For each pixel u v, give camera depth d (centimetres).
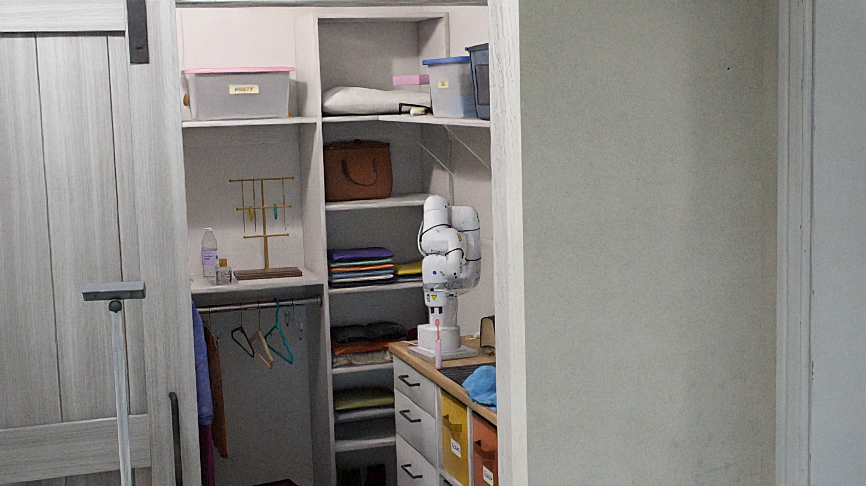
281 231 500.5
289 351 459.0
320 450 498.5
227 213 492.6
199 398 419.7
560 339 177.7
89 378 269.8
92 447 270.0
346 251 483.4
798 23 172.2
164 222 269.6
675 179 180.9
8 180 259.8
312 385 505.1
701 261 183.8
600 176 176.9
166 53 265.7
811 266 175.3
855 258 177.0
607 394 181.2
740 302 186.8
